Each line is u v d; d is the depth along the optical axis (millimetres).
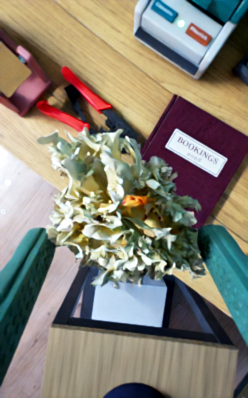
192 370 482
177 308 1145
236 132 354
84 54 363
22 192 1109
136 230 88
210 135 354
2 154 1099
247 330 70
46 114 363
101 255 88
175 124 353
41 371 1152
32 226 1117
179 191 357
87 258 107
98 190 86
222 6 281
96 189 86
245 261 81
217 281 90
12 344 66
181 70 366
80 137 98
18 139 368
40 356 1148
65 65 363
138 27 325
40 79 352
